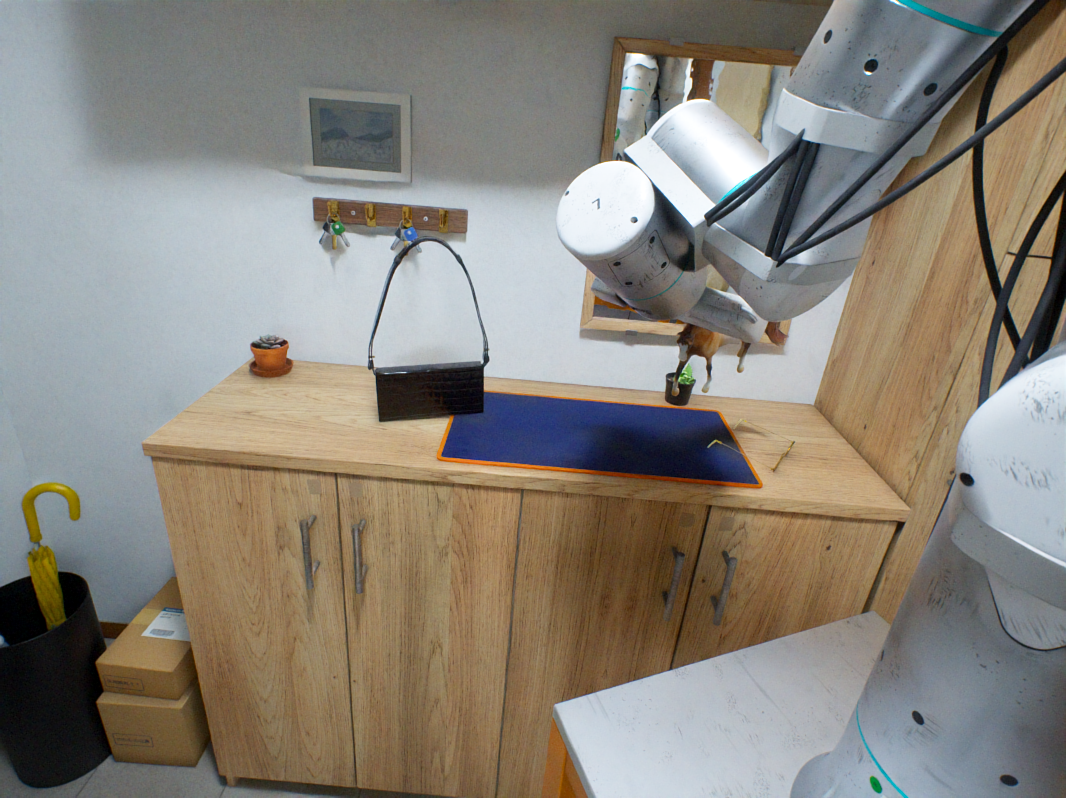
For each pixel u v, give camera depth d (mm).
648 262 556
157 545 1549
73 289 1271
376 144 1115
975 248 851
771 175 424
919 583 369
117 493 1486
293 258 1223
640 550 1000
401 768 1261
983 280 830
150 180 1171
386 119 1096
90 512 1514
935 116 381
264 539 1025
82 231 1218
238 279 1246
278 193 1171
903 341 998
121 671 1284
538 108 1089
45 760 1279
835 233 405
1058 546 278
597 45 1044
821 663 614
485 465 962
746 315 659
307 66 1077
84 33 1070
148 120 1126
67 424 1410
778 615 1045
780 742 530
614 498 960
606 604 1051
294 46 1065
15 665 1167
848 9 367
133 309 1283
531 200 1156
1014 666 312
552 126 1100
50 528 1541
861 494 967
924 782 362
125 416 1394
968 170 879
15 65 1097
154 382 1354
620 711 546
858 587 1012
